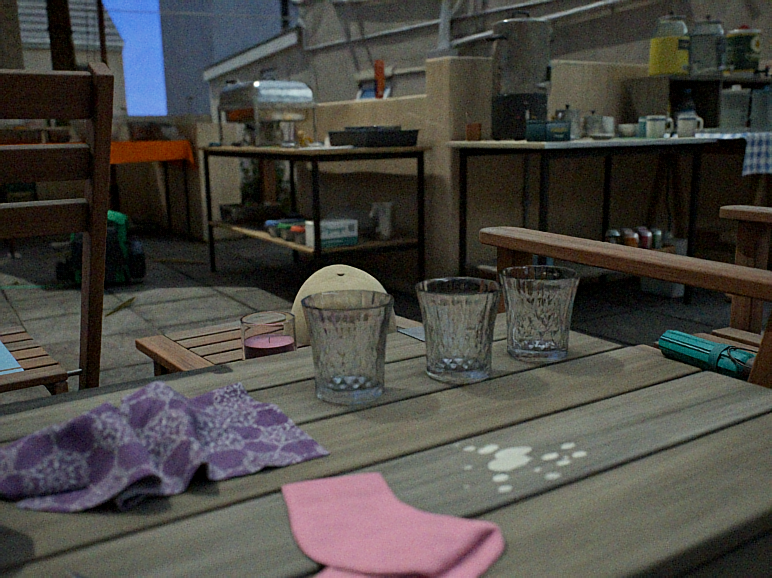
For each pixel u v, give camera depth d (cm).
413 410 68.8
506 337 92.6
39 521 50.2
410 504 51.6
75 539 47.9
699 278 81.9
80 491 54.0
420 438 62.6
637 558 44.7
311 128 436.1
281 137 398.6
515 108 303.2
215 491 54.0
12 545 47.3
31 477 53.6
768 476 54.7
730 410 67.5
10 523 50.0
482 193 337.2
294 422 66.6
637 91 361.0
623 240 326.9
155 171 642.0
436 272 344.5
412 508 50.6
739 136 312.5
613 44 691.7
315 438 63.0
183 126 559.4
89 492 53.5
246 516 50.4
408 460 58.5
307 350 88.3
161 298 368.7
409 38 968.0
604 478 54.9
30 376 105.0
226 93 408.7
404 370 80.3
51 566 44.9
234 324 140.8
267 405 68.2
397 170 362.5
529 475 55.6
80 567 44.8
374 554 44.4
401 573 43.2
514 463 57.5
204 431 59.8
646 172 392.2
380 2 1016.0
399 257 370.6
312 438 63.0
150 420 58.6
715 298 347.1
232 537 47.8
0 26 631.1
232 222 411.5
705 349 117.2
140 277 404.2
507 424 65.6
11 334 129.5
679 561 45.4
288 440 62.3
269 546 46.7
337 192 418.6
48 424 67.1
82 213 95.0
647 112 357.6
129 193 657.3
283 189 593.6
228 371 81.1
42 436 55.4
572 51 734.8
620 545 46.1
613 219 384.9
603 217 370.6
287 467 57.6
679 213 390.3
